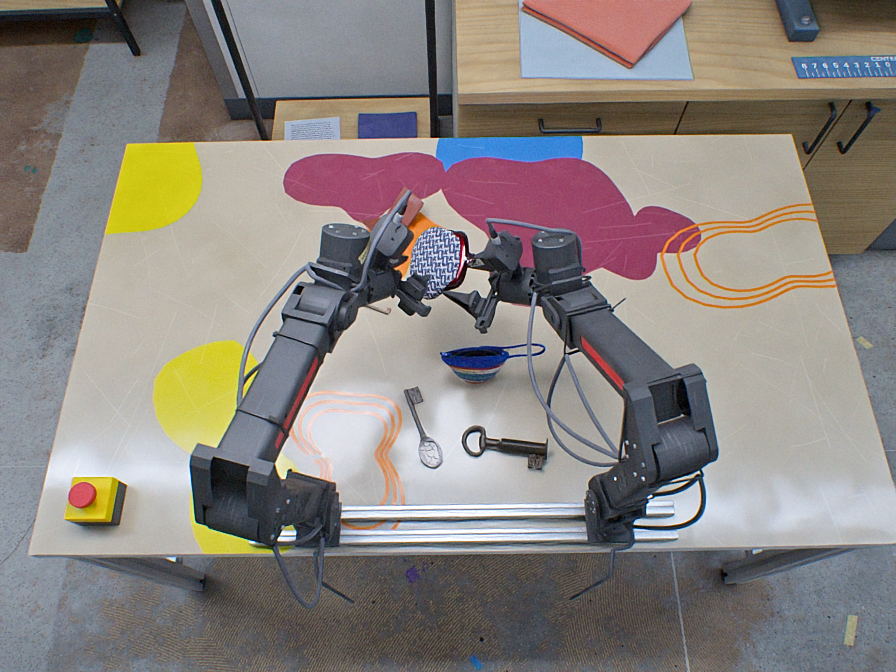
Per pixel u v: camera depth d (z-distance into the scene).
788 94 1.420
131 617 1.721
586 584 1.747
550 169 1.428
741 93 1.417
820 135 1.526
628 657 1.673
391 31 2.104
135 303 1.300
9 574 1.768
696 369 0.733
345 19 2.061
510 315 1.281
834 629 1.694
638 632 1.697
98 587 1.753
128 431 1.190
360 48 2.160
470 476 1.151
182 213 1.388
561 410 1.200
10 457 1.903
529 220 1.373
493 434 1.182
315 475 1.154
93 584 1.756
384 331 1.269
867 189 1.764
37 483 1.871
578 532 1.091
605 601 1.729
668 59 1.438
